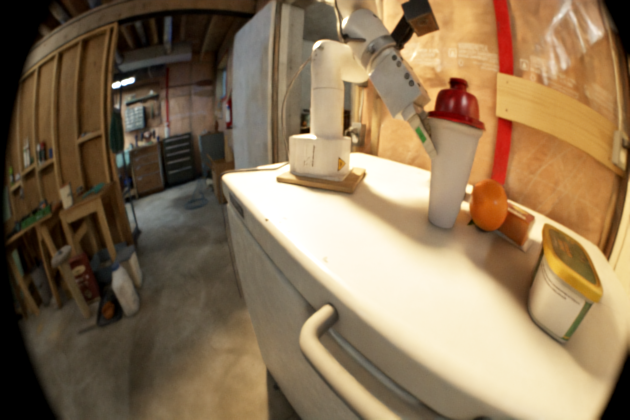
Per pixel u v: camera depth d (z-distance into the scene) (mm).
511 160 455
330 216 291
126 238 1220
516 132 420
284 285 275
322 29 2221
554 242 97
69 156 560
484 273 168
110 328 573
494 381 68
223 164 2457
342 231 253
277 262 257
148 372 524
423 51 613
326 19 1926
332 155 413
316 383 283
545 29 179
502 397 56
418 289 161
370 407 94
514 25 285
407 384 115
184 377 612
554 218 334
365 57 269
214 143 3200
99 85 695
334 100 396
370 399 100
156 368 571
